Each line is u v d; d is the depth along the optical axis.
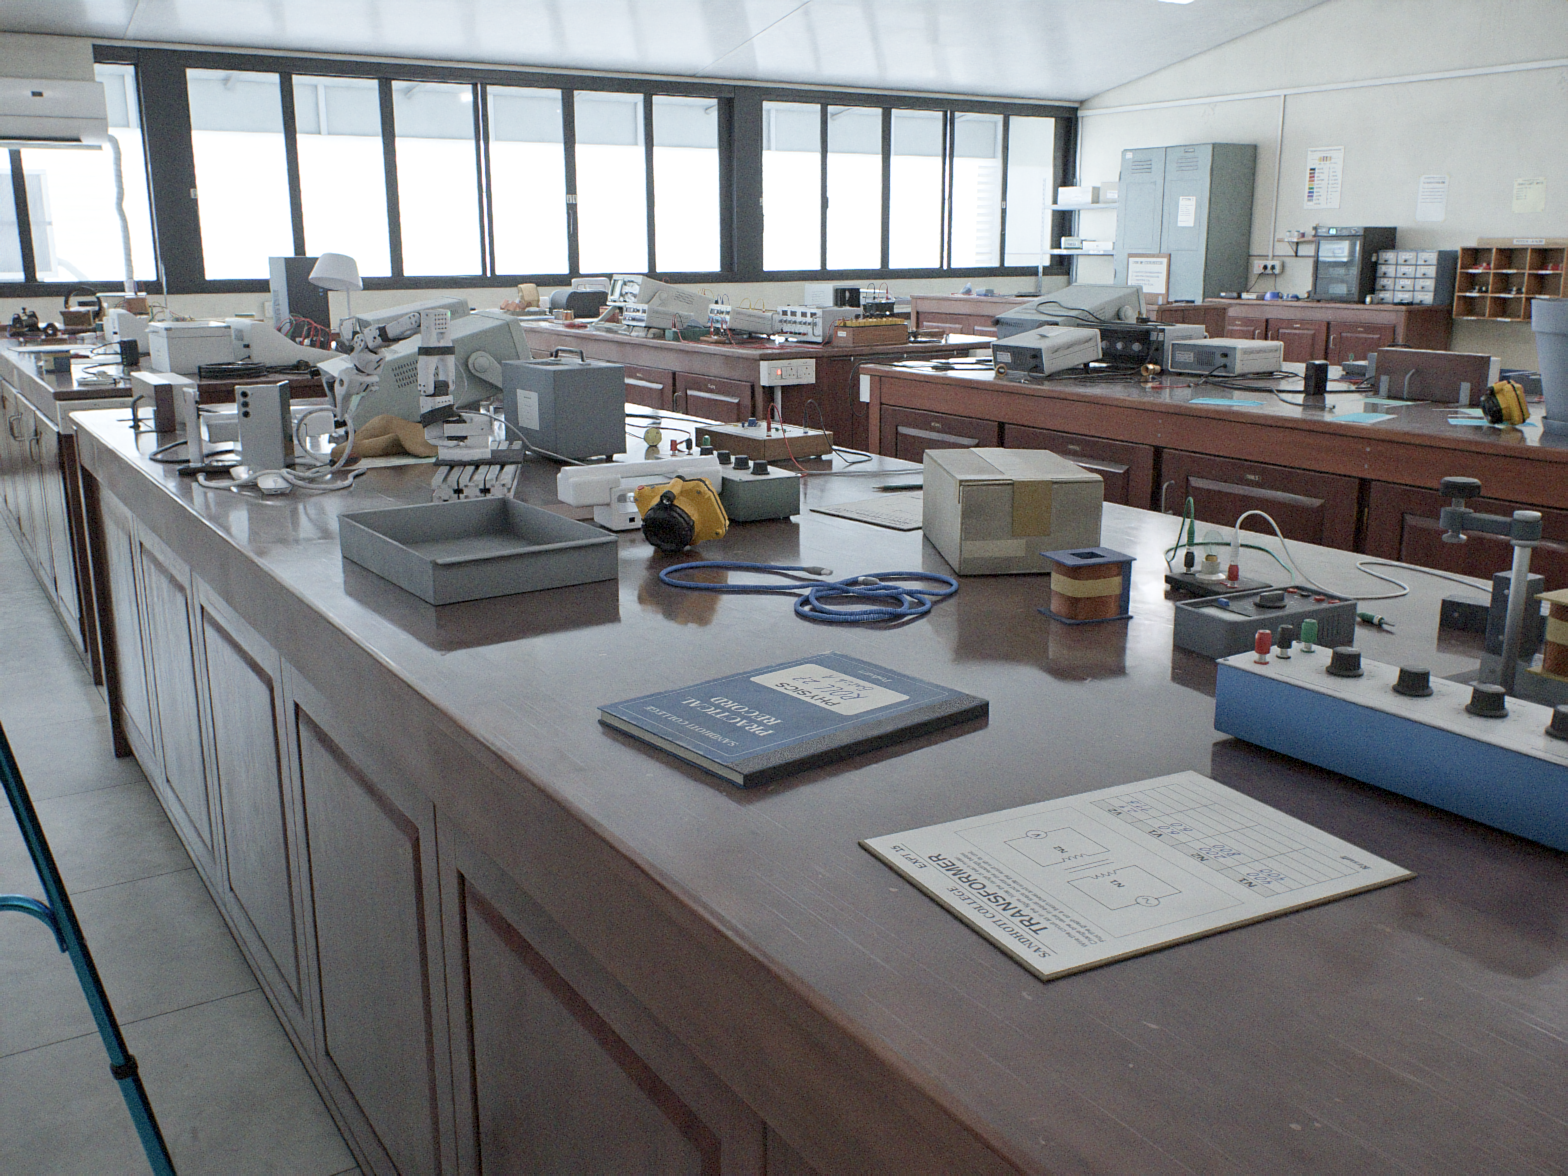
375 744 1.518
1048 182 12.537
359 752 1.657
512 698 1.302
